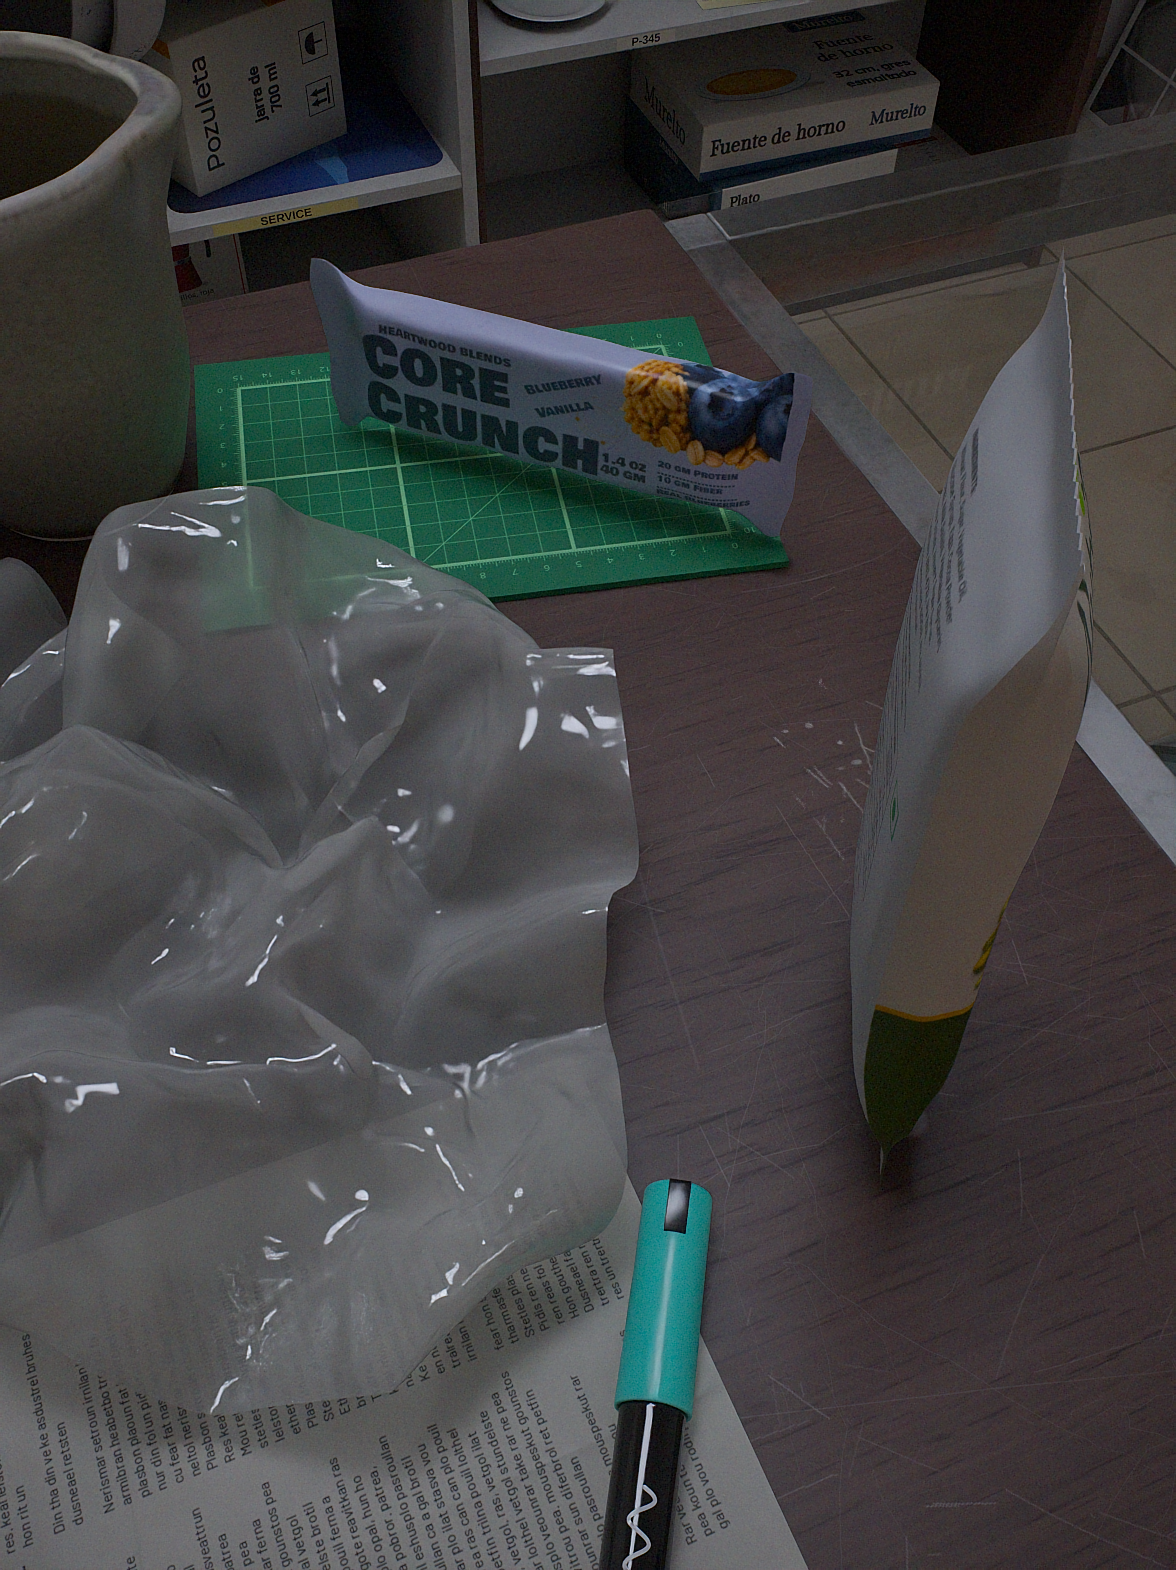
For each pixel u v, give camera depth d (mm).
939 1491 298
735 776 412
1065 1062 358
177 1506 294
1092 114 2535
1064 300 231
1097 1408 308
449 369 457
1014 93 2170
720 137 1991
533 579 456
